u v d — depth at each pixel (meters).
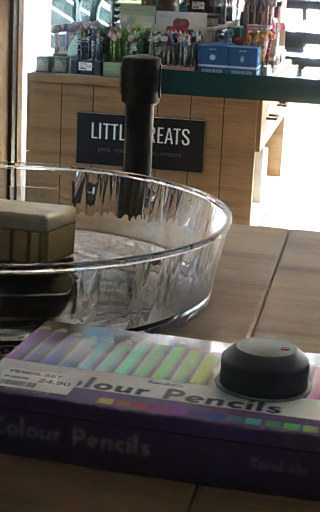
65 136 4.284
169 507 0.417
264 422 0.429
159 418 0.433
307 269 0.761
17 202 0.719
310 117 8.822
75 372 0.473
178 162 4.212
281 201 5.537
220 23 4.774
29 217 0.668
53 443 0.448
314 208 5.410
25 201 0.727
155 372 0.477
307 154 7.010
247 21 5.022
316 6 10.389
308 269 0.761
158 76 2.144
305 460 0.422
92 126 4.245
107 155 4.261
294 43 10.515
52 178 4.337
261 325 0.636
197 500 0.424
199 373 0.478
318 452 0.420
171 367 0.484
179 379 0.470
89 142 4.263
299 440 0.421
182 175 4.230
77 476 0.439
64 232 0.700
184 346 0.511
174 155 4.209
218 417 0.432
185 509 0.417
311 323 0.644
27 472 0.440
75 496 0.422
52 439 0.447
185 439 0.433
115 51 4.284
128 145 2.176
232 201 4.216
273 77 2.110
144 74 2.123
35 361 0.483
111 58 4.251
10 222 0.671
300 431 0.422
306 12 10.417
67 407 0.442
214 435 0.429
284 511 0.417
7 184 2.424
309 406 0.447
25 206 0.702
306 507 0.421
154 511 0.413
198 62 4.143
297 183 6.029
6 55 2.335
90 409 0.440
